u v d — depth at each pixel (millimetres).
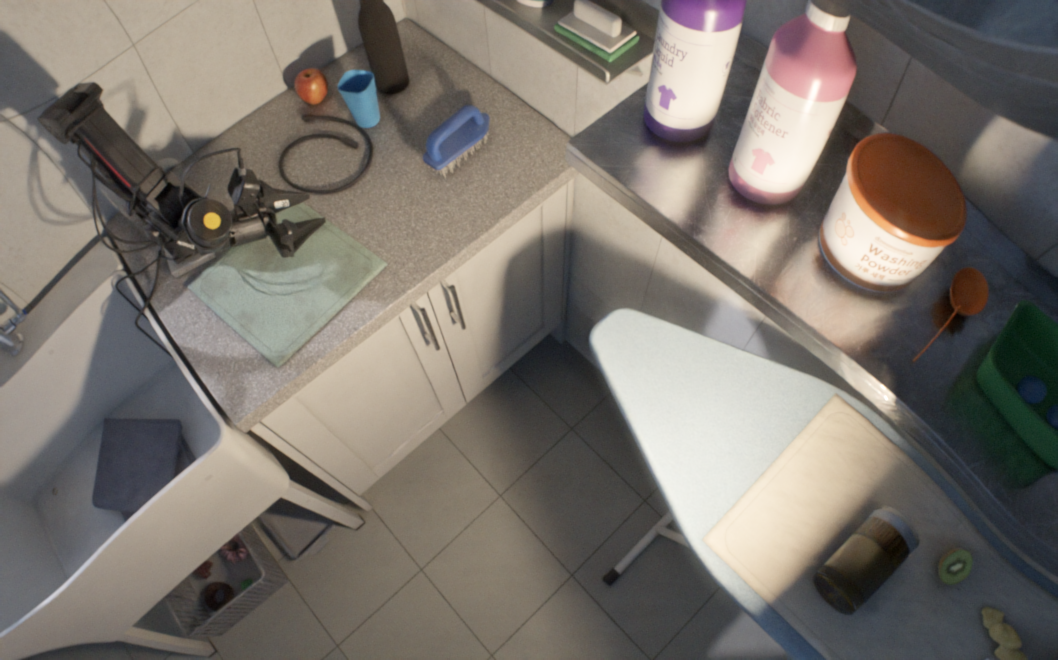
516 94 1252
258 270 1082
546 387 1915
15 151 902
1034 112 299
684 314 1313
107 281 1101
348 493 1574
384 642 1621
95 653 1592
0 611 952
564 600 1648
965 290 612
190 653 1491
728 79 758
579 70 1048
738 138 714
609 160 708
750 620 1604
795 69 512
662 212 673
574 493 1769
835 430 875
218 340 1029
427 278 1066
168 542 1033
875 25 340
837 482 843
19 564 1044
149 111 1075
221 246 918
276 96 1280
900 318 605
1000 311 604
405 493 1791
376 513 1770
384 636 1628
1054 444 501
